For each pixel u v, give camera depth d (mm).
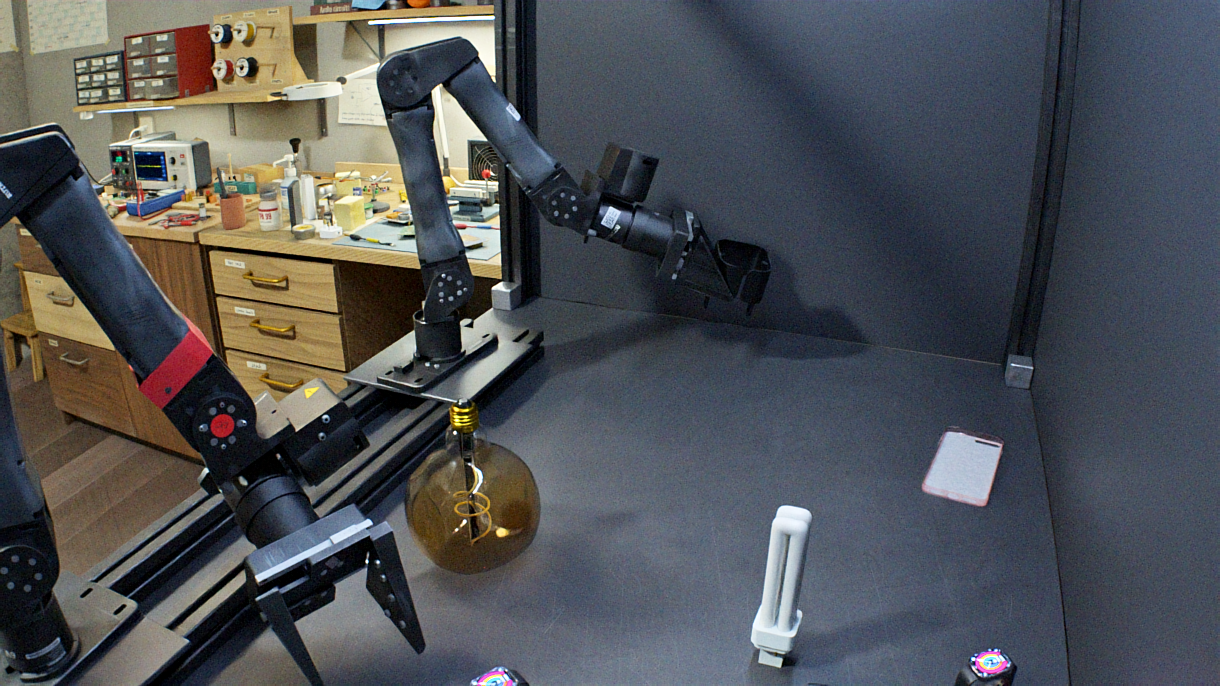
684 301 1358
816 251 1248
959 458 949
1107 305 728
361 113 2349
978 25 1041
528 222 1399
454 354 1072
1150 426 541
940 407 1075
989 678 567
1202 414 435
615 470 936
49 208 439
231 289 1964
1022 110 1060
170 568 717
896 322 1241
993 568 755
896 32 1088
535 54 1294
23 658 494
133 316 501
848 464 946
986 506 856
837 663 649
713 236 1300
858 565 772
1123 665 482
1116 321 686
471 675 637
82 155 2858
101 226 470
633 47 1234
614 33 1236
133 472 2313
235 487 596
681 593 739
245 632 662
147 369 517
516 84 1282
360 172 2394
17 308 3010
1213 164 454
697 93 1226
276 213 1901
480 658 656
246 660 630
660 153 1281
